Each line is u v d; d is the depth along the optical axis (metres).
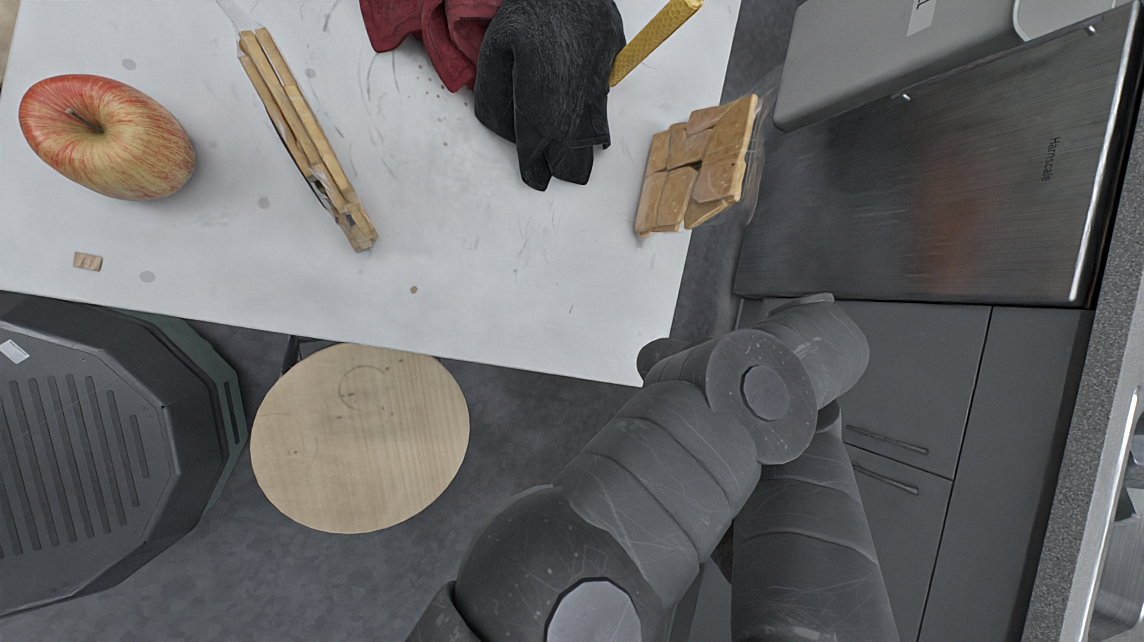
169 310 0.305
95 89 0.232
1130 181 0.677
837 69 1.285
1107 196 0.721
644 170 0.458
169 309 0.305
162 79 0.292
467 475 1.170
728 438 0.055
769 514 0.065
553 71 0.333
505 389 1.191
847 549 0.058
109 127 0.239
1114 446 0.670
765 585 0.057
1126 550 0.870
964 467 0.827
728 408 0.058
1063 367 0.731
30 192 0.271
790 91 1.448
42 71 0.268
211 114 0.304
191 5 0.294
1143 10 0.712
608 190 0.442
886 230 1.015
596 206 0.438
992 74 0.877
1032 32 1.216
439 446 0.663
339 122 0.337
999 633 0.739
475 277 0.394
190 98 0.299
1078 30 0.767
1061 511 0.677
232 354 0.924
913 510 0.889
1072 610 0.664
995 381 0.809
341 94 0.336
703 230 1.426
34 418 0.621
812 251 1.190
